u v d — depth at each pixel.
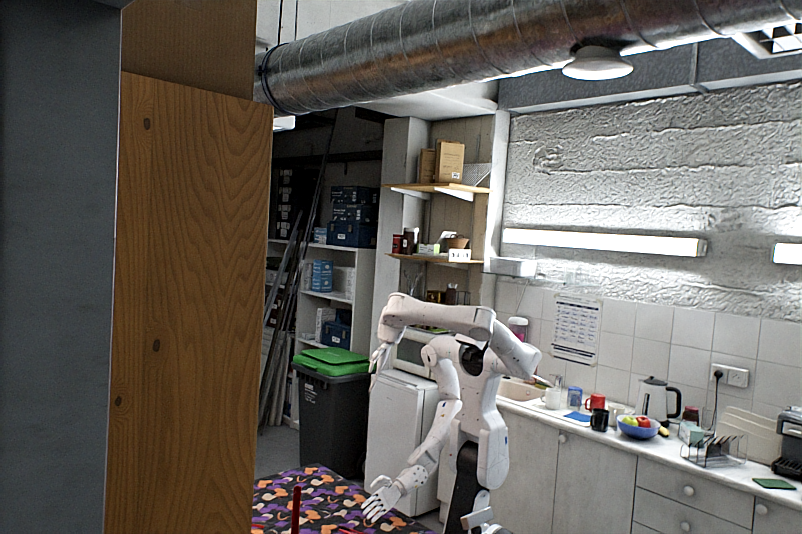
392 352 3.930
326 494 2.254
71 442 0.795
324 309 4.794
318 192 4.876
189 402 1.054
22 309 0.741
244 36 1.087
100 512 0.830
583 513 2.837
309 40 1.950
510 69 1.448
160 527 1.041
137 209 0.961
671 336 3.096
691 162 3.038
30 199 0.736
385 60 1.659
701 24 1.101
